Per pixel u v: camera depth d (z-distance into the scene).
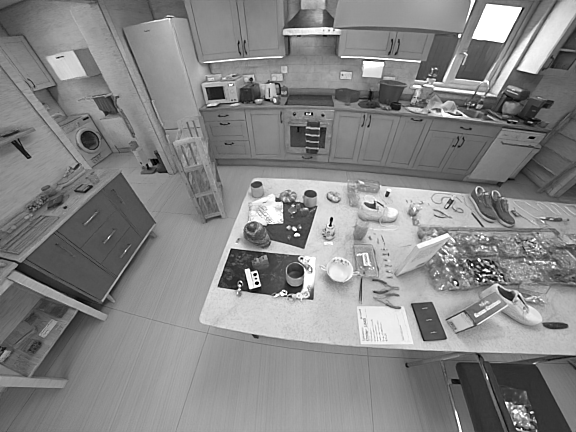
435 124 2.038
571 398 0.915
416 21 0.288
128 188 1.580
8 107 1.021
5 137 0.985
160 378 1.158
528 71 1.725
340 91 2.241
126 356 1.243
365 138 2.328
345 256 0.936
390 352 1.227
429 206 1.149
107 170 1.475
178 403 1.065
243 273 0.893
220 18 1.798
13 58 2.163
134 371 1.179
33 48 2.340
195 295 1.584
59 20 2.077
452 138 2.115
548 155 2.309
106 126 3.163
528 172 2.589
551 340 0.594
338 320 0.732
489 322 0.667
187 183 1.752
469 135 2.040
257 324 0.736
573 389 0.942
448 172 2.440
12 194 1.094
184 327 1.399
